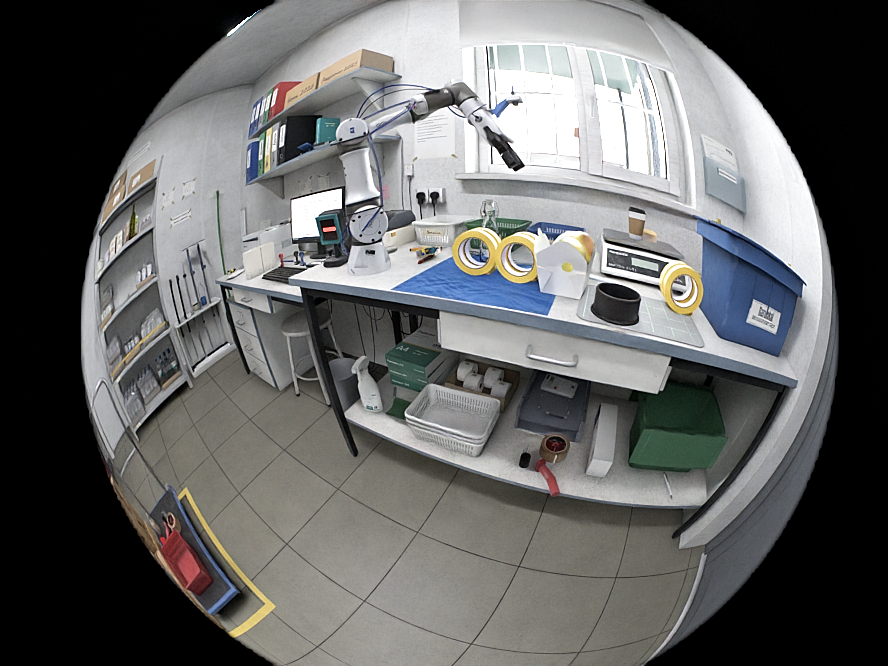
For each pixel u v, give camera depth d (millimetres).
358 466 1202
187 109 586
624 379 534
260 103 1037
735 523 389
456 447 989
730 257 372
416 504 1043
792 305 260
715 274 470
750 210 539
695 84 379
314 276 825
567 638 405
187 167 1140
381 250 802
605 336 506
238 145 1621
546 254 591
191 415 1279
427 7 641
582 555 766
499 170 1227
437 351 1309
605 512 925
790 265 274
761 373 335
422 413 1112
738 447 548
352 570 728
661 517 807
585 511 952
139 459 625
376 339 1838
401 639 458
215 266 1915
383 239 1030
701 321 529
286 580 586
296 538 800
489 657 379
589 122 915
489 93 1057
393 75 941
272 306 1162
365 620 519
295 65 1073
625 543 757
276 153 1169
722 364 397
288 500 966
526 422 1127
